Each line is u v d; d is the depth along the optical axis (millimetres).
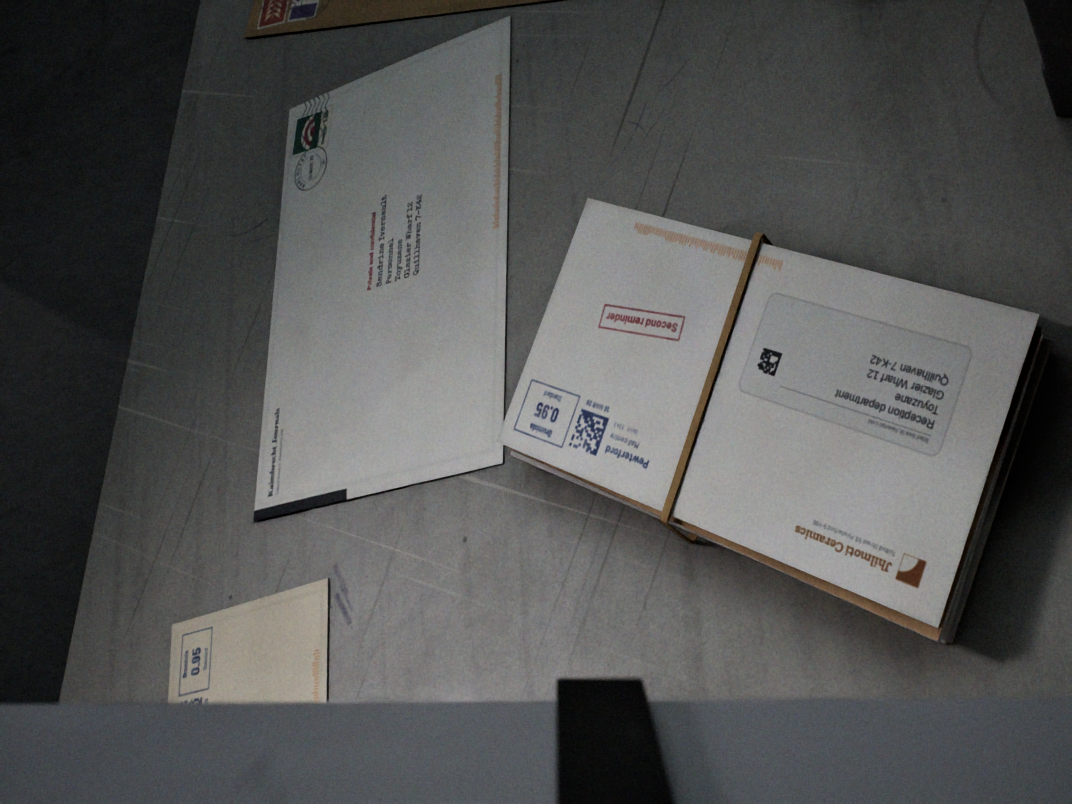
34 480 2081
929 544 484
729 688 538
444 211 700
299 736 57
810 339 535
